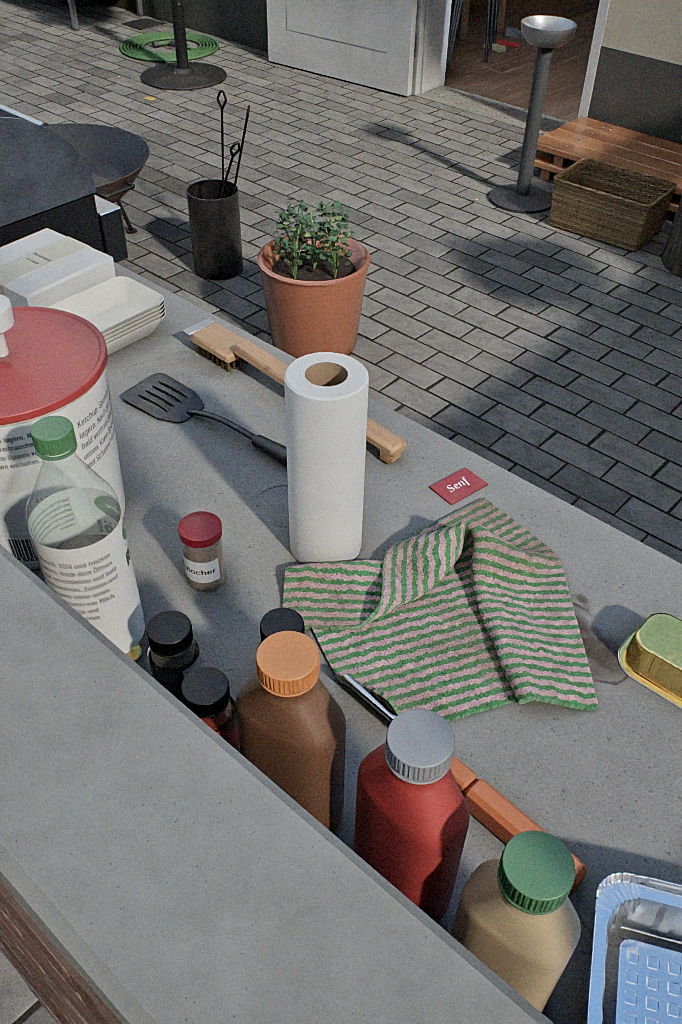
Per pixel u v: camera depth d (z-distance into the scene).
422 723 0.567
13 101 4.539
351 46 4.721
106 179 3.231
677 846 0.736
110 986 0.420
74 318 0.929
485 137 4.288
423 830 0.574
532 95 3.439
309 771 0.645
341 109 4.539
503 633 0.877
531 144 3.557
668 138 3.930
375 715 0.826
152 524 1.009
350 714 0.826
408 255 3.348
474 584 0.927
